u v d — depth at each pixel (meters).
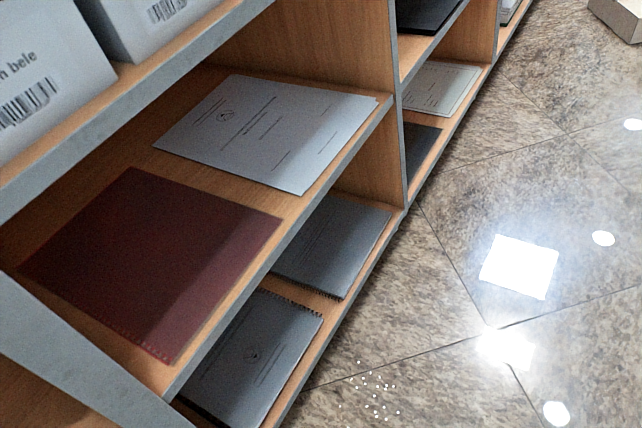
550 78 1.218
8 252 0.619
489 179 1.018
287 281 0.826
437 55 1.226
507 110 1.164
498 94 1.215
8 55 0.263
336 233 0.870
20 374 0.483
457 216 0.965
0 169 0.276
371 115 0.668
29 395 0.463
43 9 0.273
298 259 0.844
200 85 0.828
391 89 0.693
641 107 1.078
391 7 0.602
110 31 0.323
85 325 0.510
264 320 0.763
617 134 1.035
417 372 0.760
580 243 0.865
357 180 0.904
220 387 0.697
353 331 0.833
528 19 1.439
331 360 0.804
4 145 0.276
